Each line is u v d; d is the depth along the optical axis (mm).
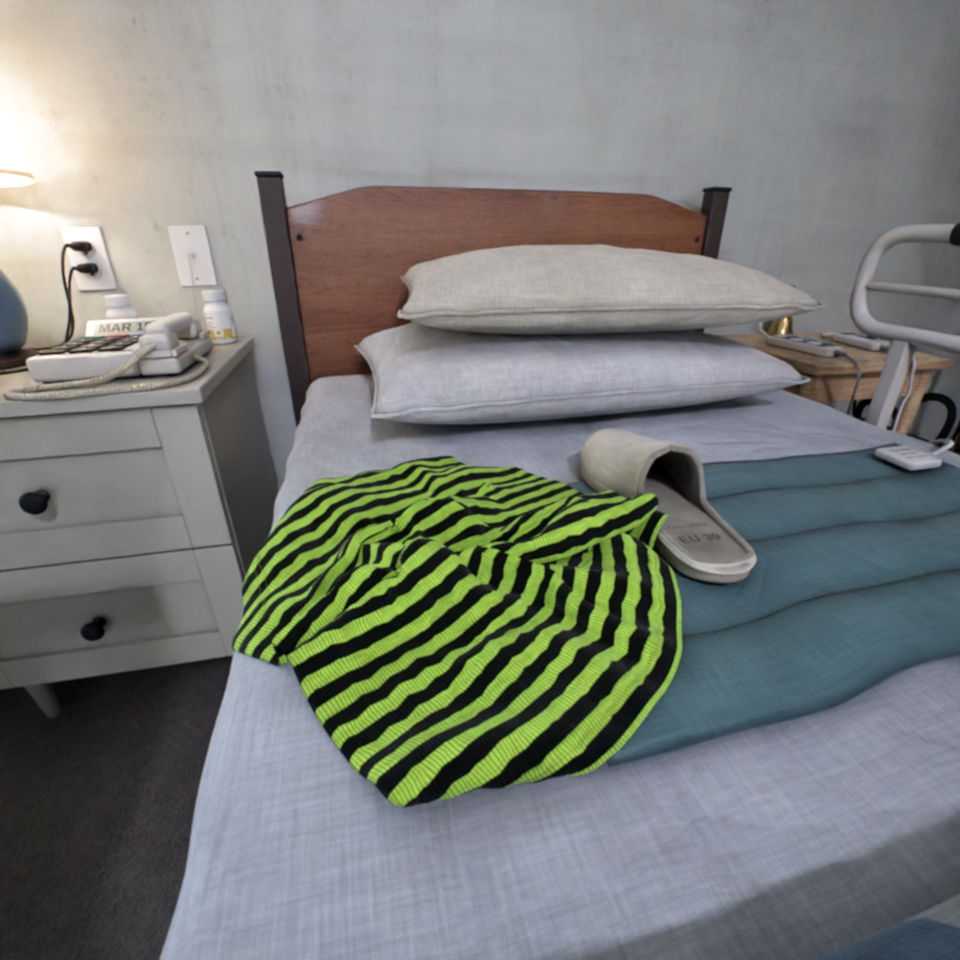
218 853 206
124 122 826
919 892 188
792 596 353
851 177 1190
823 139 1131
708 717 261
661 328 663
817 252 1259
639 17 938
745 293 634
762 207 1170
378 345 778
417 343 698
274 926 180
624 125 1020
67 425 636
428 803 228
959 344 641
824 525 444
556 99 970
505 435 657
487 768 226
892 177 1215
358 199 885
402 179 970
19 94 774
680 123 1044
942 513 463
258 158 898
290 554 387
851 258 1291
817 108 1096
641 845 208
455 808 225
